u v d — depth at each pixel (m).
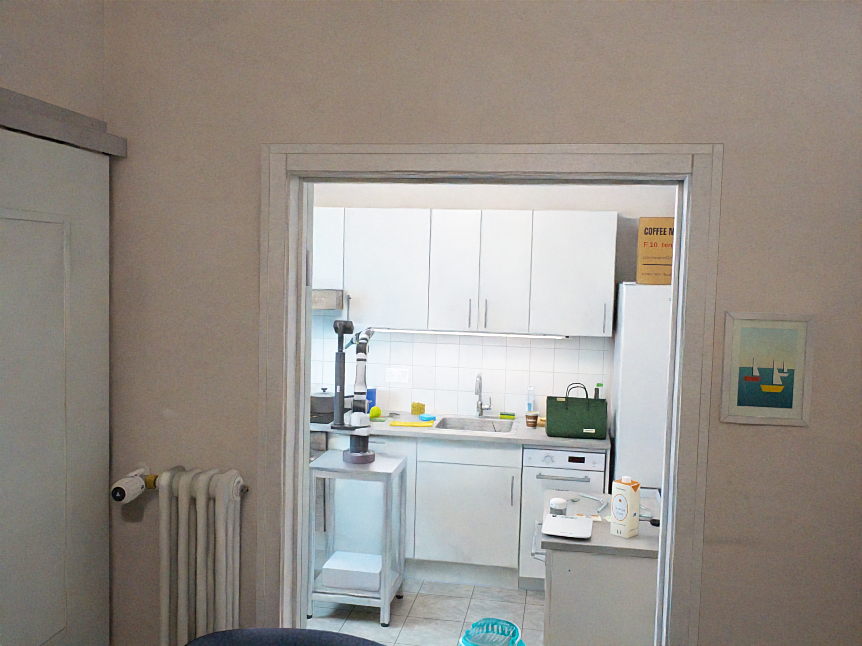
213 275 1.871
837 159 1.619
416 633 3.871
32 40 1.633
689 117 1.664
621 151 1.678
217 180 1.854
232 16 1.823
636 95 1.680
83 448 1.762
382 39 1.766
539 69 1.711
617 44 1.680
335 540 4.544
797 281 1.647
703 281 1.668
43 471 1.628
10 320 1.514
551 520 2.815
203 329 1.884
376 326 4.680
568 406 4.303
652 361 4.099
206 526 1.777
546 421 4.360
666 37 1.662
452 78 1.745
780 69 1.628
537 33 1.707
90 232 1.757
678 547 1.712
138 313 1.910
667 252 4.236
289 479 1.897
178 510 1.780
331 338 5.069
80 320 1.733
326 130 1.801
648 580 2.611
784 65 1.626
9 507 1.531
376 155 1.773
